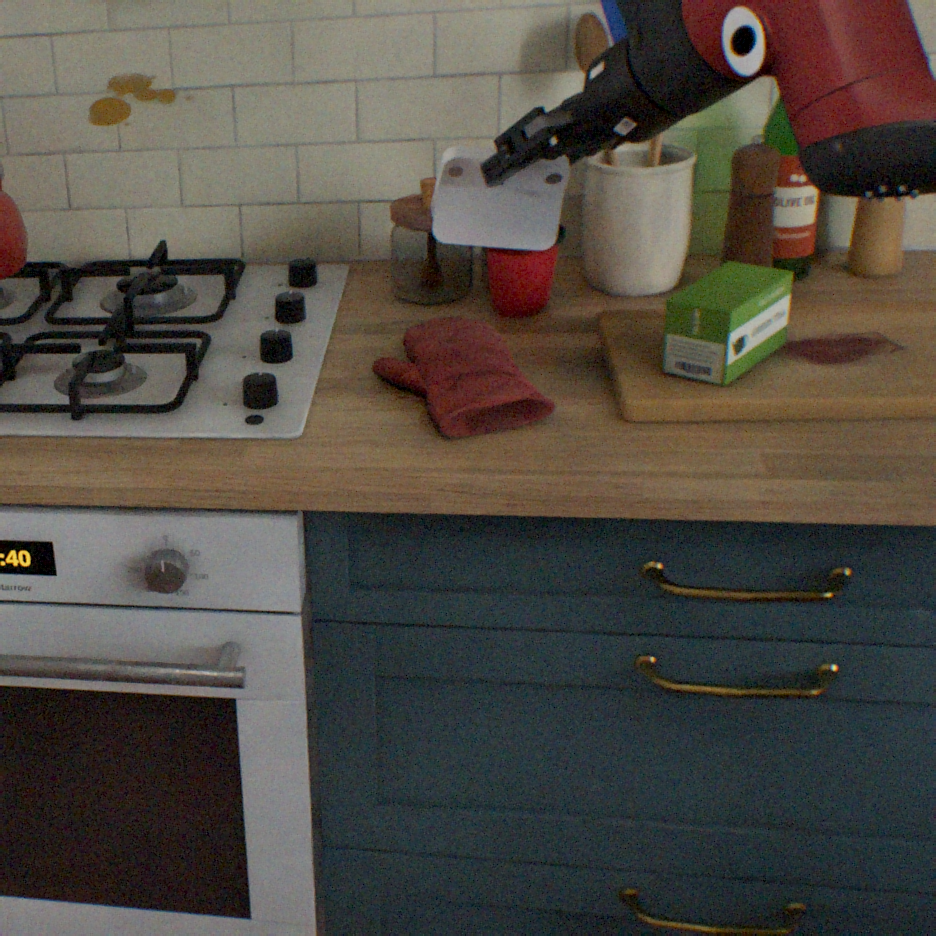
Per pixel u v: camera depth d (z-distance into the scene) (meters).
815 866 1.517
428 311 1.750
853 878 1.513
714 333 1.421
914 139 0.927
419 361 1.549
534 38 1.769
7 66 1.934
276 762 1.565
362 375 1.602
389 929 1.694
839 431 1.379
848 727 1.448
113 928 1.724
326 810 1.630
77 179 1.979
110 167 1.961
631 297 1.726
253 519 1.443
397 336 1.691
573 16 1.748
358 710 1.563
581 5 1.741
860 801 1.481
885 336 1.504
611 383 1.522
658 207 1.668
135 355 1.701
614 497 1.349
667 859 1.555
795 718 1.457
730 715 1.473
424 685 1.540
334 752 1.594
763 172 1.612
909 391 1.388
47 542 1.510
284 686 1.520
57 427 1.545
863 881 1.512
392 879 1.651
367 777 1.598
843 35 0.948
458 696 1.536
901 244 1.693
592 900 1.601
